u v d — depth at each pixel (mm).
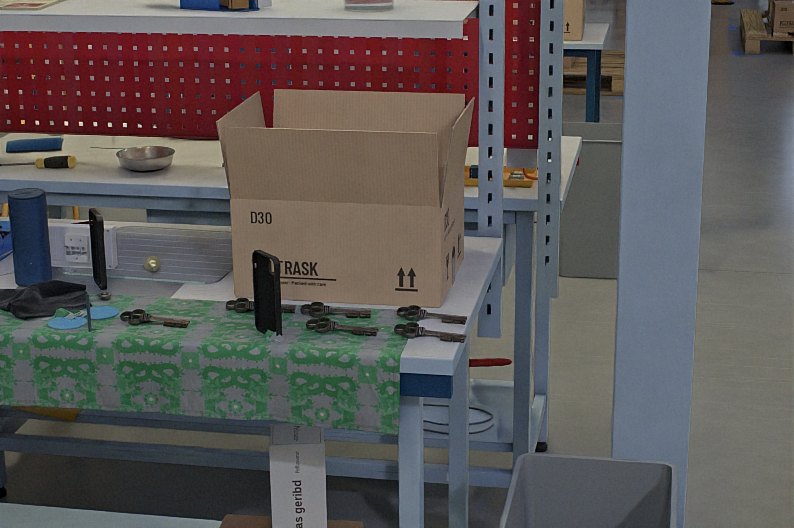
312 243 2841
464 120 2893
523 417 3750
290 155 2777
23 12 3080
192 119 3669
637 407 3154
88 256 3062
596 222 5781
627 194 3023
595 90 7047
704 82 2929
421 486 2758
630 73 2950
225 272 3040
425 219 2785
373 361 2604
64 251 3077
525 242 3615
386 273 2831
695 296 3061
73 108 3718
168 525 3521
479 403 4063
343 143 2745
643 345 3111
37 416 4051
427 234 2793
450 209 2888
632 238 3048
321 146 2756
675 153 2981
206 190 3707
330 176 2783
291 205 2826
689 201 3004
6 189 3807
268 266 2666
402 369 2605
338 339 2679
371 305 2853
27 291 2875
